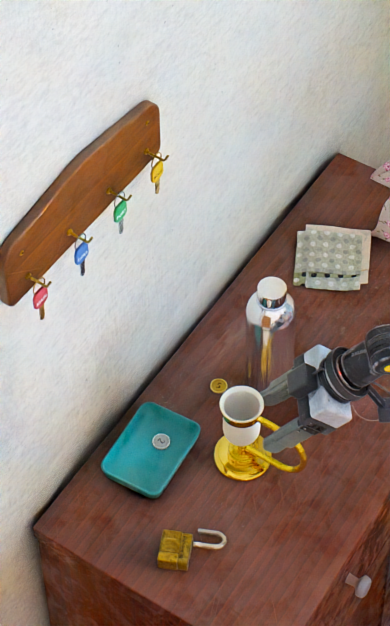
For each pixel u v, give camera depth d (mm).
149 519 2043
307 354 1999
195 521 2040
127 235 1991
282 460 2110
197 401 2184
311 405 1950
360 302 2316
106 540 2020
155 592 1964
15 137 1654
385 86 2684
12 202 1700
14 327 1813
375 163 2796
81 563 2011
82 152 1790
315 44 2320
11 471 1948
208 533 2021
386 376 2213
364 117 2646
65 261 1865
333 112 2501
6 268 1710
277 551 2006
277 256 2385
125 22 1774
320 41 2334
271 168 2351
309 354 1996
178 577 1980
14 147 1660
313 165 2511
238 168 2235
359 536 2022
